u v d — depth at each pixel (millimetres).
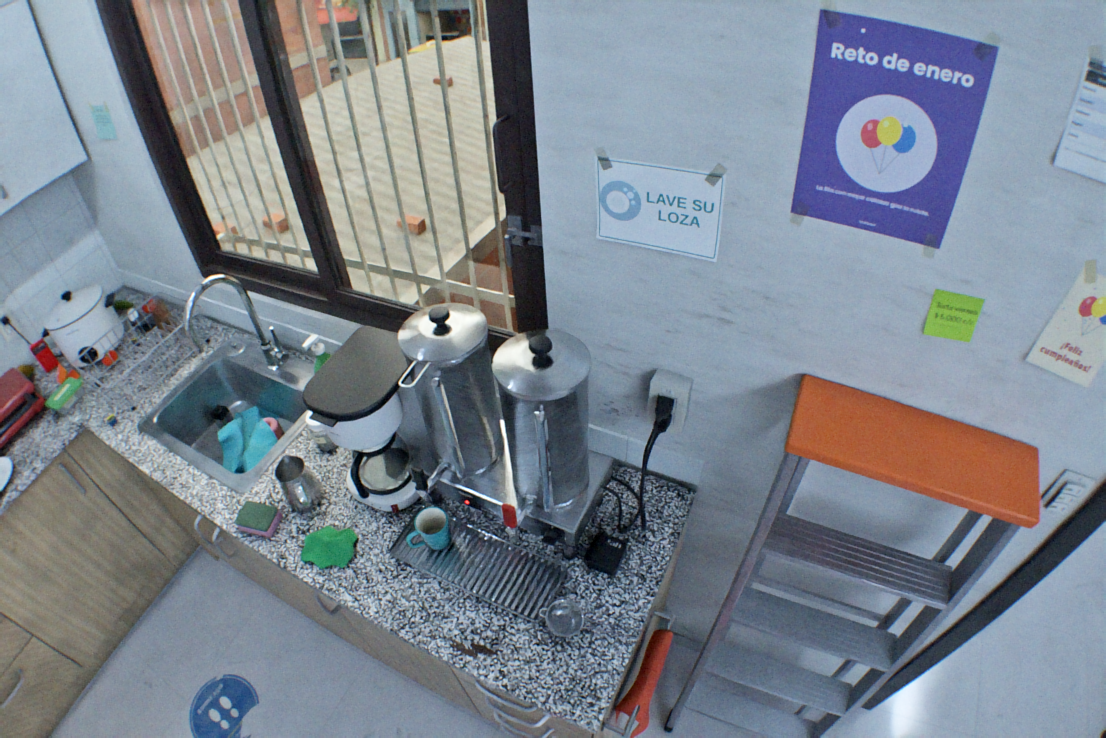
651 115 738
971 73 506
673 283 917
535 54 743
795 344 884
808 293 813
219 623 1923
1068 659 1583
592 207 886
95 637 1653
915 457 789
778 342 898
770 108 658
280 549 1149
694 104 700
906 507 996
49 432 1425
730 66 643
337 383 1043
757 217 772
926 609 973
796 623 1129
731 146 718
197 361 1612
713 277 874
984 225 613
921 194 633
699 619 1667
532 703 923
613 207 869
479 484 1090
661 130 747
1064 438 732
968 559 862
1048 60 447
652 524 1165
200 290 1251
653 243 875
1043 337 658
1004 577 984
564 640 1001
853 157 648
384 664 1830
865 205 682
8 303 1545
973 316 699
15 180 1250
